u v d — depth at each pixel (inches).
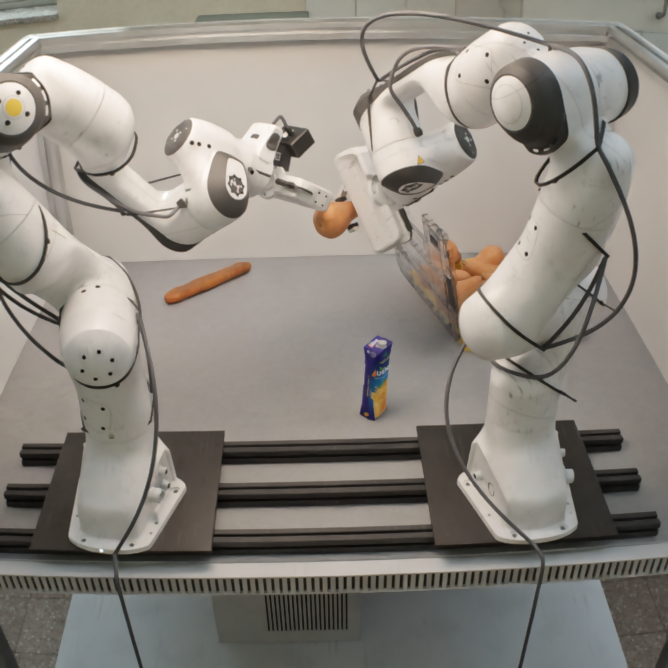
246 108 76.80
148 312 76.69
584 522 51.98
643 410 63.64
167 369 69.13
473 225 83.86
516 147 79.48
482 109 44.94
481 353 46.47
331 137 78.58
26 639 87.07
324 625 75.65
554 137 39.37
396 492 55.34
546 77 38.22
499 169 80.68
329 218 61.33
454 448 50.20
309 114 77.30
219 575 50.90
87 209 81.71
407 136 53.26
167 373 68.65
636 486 55.92
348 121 77.77
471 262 76.93
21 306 47.71
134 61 73.95
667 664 60.59
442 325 74.21
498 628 77.82
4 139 39.83
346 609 74.46
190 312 76.58
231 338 72.89
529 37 40.66
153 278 82.01
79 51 71.69
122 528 50.32
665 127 64.54
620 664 73.48
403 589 51.83
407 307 76.81
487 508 52.82
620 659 73.95
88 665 74.28
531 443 51.27
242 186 52.26
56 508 53.51
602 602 79.85
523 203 82.67
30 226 42.86
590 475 55.62
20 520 54.47
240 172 52.46
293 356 70.50
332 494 55.28
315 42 73.65
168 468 54.29
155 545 50.91
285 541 51.58
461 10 96.84
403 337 72.69
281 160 57.66
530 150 41.09
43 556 51.80
